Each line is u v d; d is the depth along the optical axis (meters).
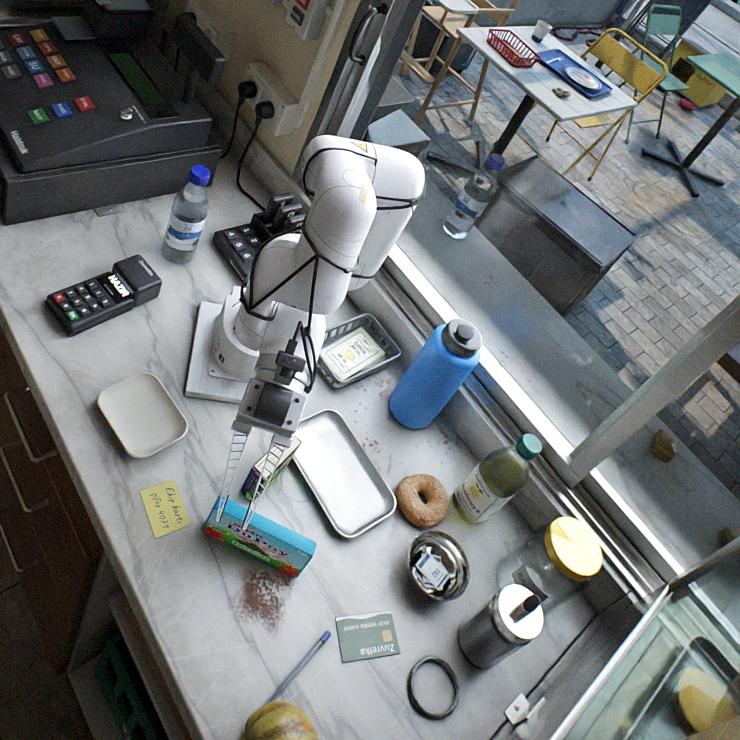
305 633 0.913
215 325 1.200
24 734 1.426
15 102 1.256
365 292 1.362
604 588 1.074
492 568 1.081
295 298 0.875
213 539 0.957
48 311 1.123
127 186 1.333
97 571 1.137
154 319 1.187
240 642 0.877
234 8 1.534
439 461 1.191
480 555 1.089
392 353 1.304
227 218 1.438
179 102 1.368
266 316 0.917
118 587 1.228
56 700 1.484
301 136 1.445
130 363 1.109
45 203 1.234
